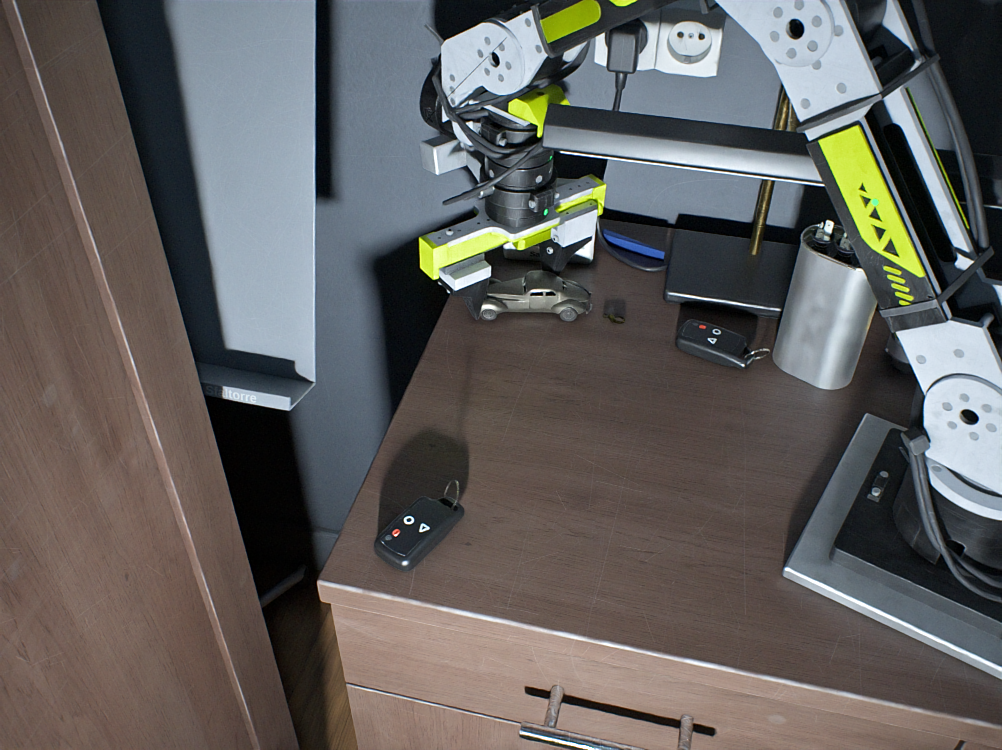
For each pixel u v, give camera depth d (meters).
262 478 1.505
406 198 1.097
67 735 0.608
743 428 0.807
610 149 0.709
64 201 0.520
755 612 0.675
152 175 0.781
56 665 0.584
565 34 0.674
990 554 0.649
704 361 0.869
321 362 1.304
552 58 0.739
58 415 0.545
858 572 0.685
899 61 0.570
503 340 0.889
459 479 0.764
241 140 0.752
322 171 1.100
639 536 0.723
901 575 0.667
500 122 0.771
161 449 0.651
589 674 0.707
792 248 0.971
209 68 0.735
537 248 0.967
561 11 0.666
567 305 0.899
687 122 0.701
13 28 0.460
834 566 0.691
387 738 0.850
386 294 1.198
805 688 0.635
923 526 0.668
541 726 0.702
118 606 0.643
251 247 0.786
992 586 0.651
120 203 0.558
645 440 0.797
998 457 0.612
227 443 1.468
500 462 0.778
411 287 1.181
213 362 0.838
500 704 0.766
